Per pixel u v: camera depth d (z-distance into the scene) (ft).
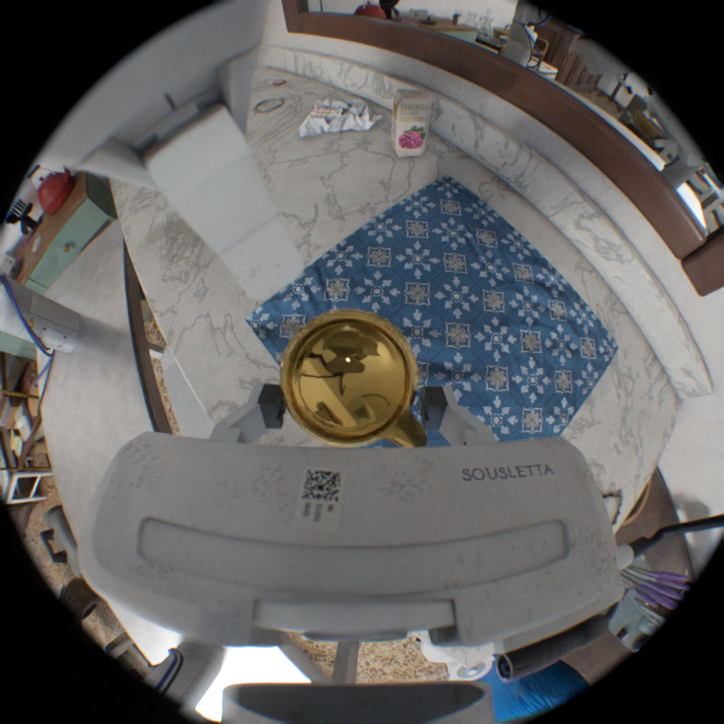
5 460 2.149
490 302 0.974
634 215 0.722
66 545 2.276
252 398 0.430
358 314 0.443
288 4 0.734
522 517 0.254
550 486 0.282
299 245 1.031
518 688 1.784
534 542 0.234
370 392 0.481
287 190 1.095
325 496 0.276
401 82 1.002
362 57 1.054
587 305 0.974
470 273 0.997
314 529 0.244
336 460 0.315
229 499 0.259
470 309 0.968
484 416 0.894
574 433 0.876
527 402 0.900
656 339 0.882
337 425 0.464
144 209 1.125
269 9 0.891
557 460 0.313
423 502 0.275
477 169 1.122
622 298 0.960
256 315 0.971
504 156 0.986
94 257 1.385
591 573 0.182
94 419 1.149
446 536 0.243
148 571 0.166
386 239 1.027
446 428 0.454
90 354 1.230
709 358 0.674
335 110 1.138
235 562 0.211
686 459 1.012
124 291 1.307
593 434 0.872
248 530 0.235
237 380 0.928
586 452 0.859
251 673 0.849
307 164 1.130
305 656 1.013
